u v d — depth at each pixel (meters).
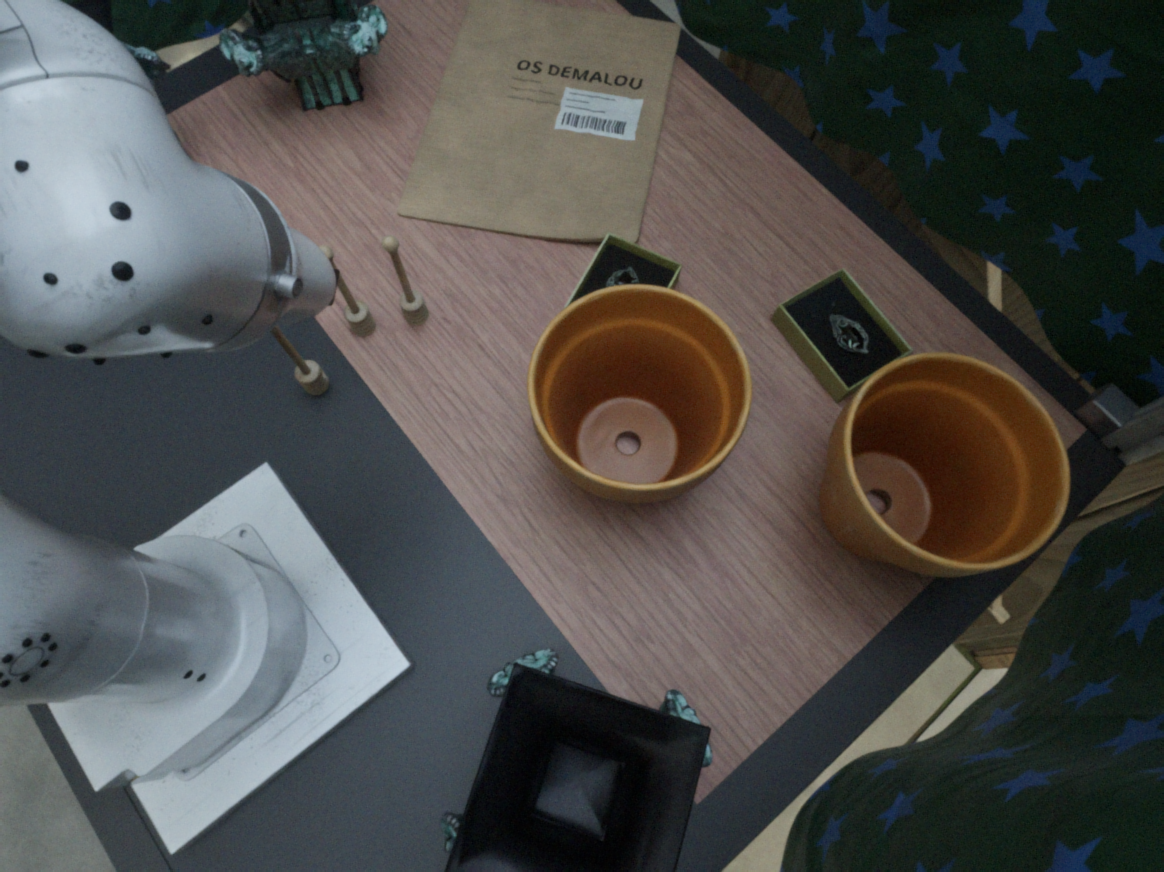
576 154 0.672
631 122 0.685
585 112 0.688
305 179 0.663
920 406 0.515
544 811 0.458
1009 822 0.303
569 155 0.671
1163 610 0.410
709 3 0.689
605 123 0.684
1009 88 0.522
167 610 0.370
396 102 0.694
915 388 0.498
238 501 0.548
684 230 0.651
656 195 0.663
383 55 0.713
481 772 0.367
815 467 0.579
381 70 0.707
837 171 0.678
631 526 0.561
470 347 0.609
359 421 0.588
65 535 0.310
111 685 0.347
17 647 0.269
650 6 0.743
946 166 0.606
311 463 0.575
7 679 0.273
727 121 0.693
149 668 0.365
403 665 0.511
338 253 0.637
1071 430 0.593
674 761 0.374
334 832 0.489
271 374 0.600
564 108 0.690
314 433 0.584
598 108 0.690
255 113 0.687
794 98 0.821
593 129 0.682
